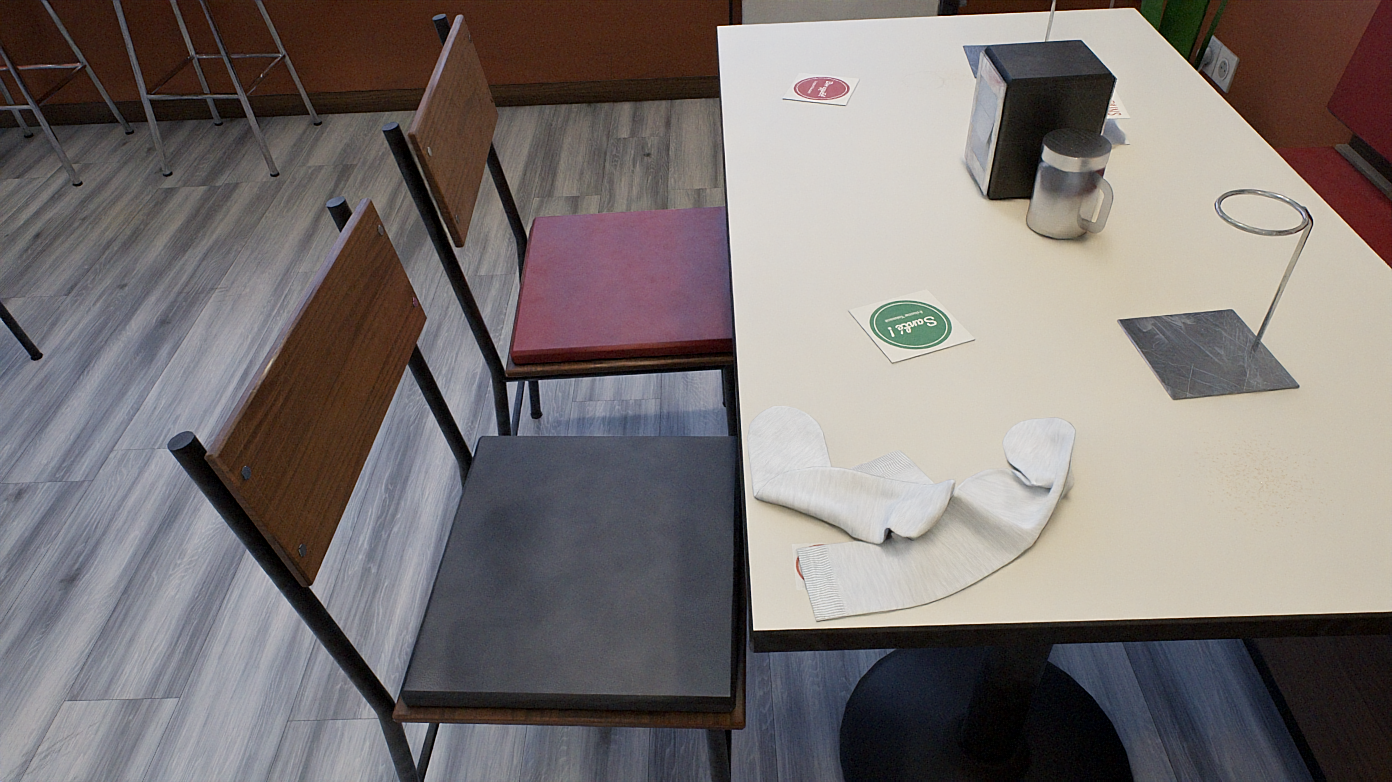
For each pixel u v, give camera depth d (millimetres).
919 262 1040
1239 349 903
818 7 2697
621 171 2763
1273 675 1362
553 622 1032
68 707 1513
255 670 1549
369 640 1584
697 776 1384
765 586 723
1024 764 1333
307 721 1476
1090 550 735
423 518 1783
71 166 2806
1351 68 1645
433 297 2324
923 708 1415
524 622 1034
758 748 1412
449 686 978
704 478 1184
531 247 1601
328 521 882
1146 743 1393
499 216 2600
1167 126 1253
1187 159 1185
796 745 1413
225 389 2092
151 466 1919
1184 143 1216
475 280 2372
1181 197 1118
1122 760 1356
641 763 1402
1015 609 698
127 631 1618
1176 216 1088
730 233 1100
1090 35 1491
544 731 1447
